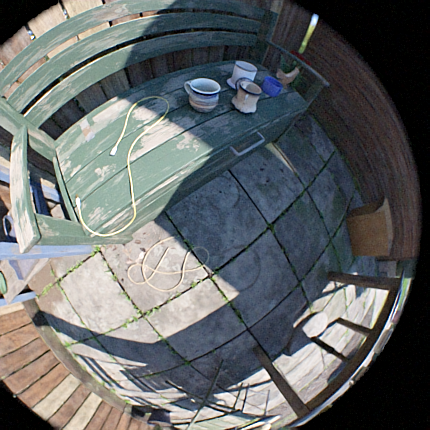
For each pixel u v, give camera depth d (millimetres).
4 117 155
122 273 789
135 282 770
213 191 840
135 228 698
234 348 685
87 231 368
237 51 498
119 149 401
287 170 846
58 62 175
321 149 870
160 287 772
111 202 377
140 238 816
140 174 385
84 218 374
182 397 602
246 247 784
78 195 385
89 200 381
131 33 212
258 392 506
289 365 595
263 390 553
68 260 809
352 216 688
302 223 789
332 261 728
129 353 701
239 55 535
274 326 693
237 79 389
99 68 293
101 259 806
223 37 322
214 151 413
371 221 463
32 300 735
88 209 377
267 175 844
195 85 344
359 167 701
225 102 419
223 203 828
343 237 746
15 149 220
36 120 295
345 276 528
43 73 171
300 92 876
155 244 800
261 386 572
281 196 820
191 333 720
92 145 410
